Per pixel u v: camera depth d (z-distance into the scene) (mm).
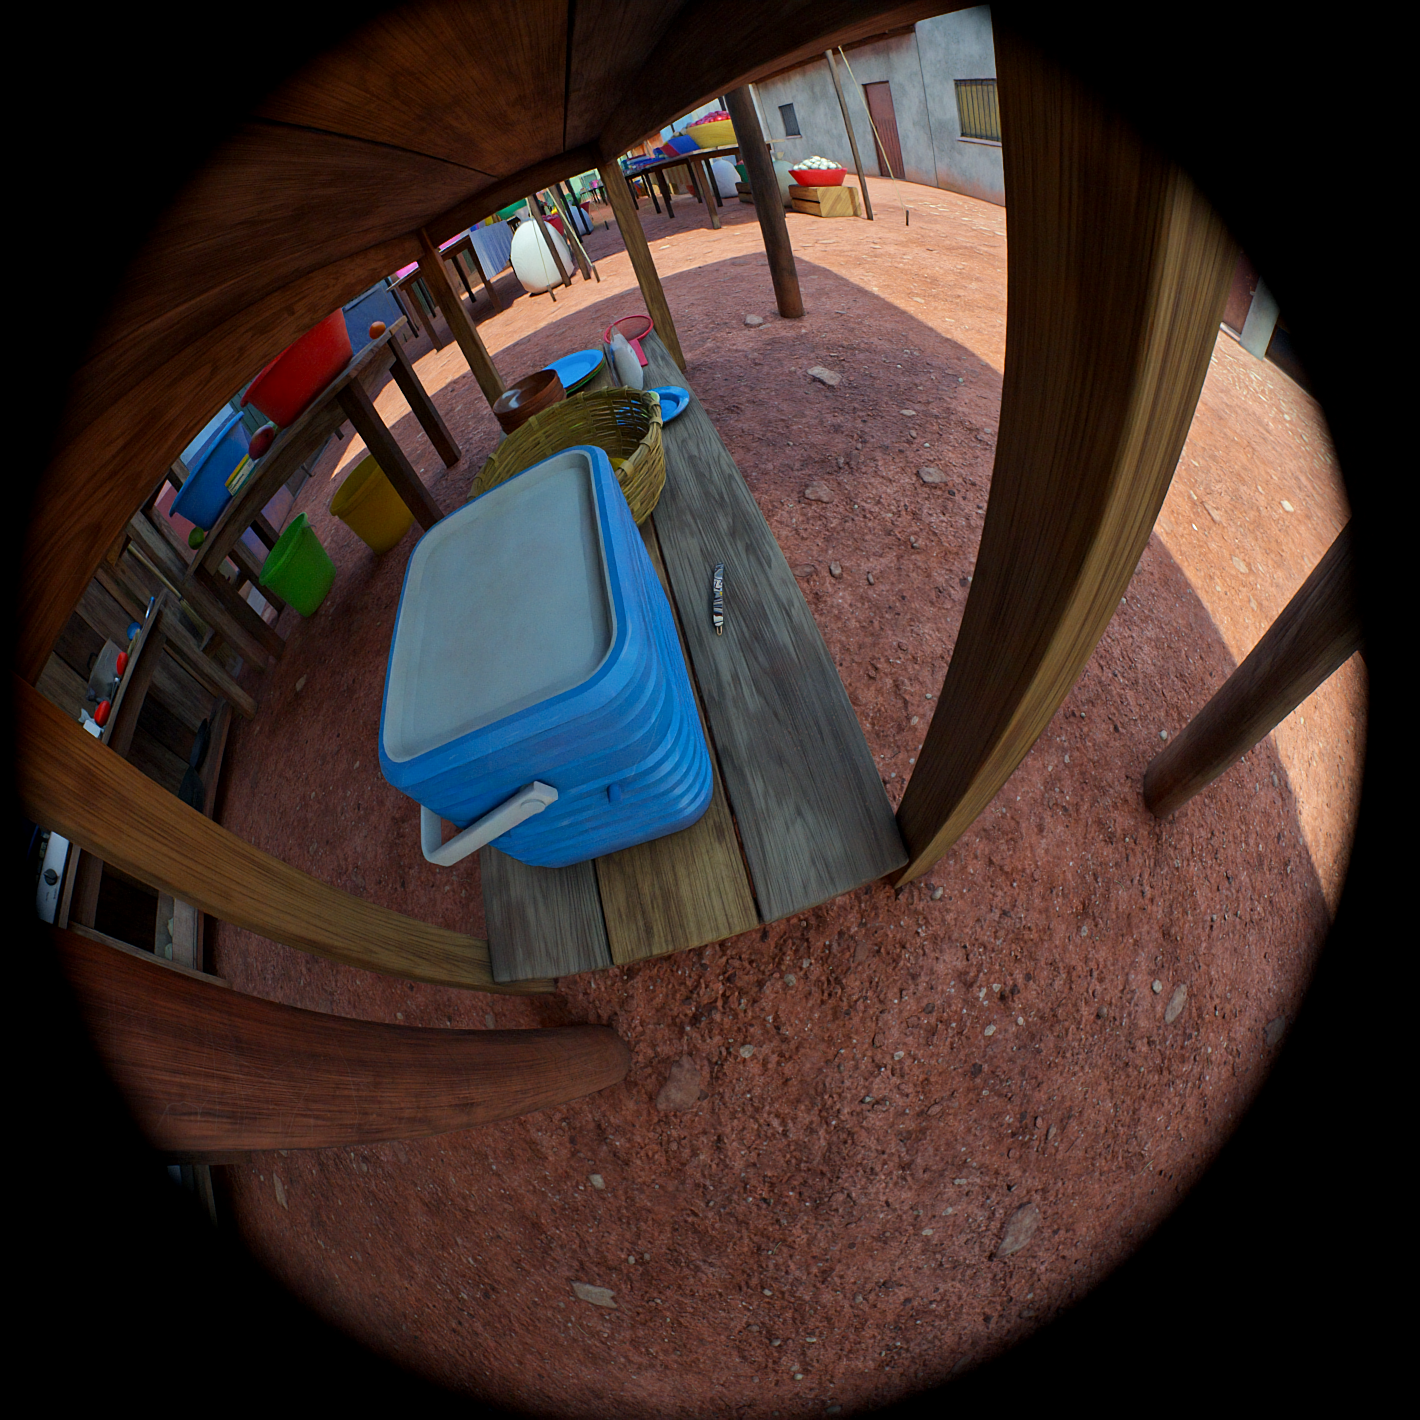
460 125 197
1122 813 453
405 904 704
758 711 529
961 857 529
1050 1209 205
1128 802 455
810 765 485
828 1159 381
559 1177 426
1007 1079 355
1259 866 262
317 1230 309
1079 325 63
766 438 1012
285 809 919
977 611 191
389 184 243
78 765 73
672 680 380
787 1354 188
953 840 397
